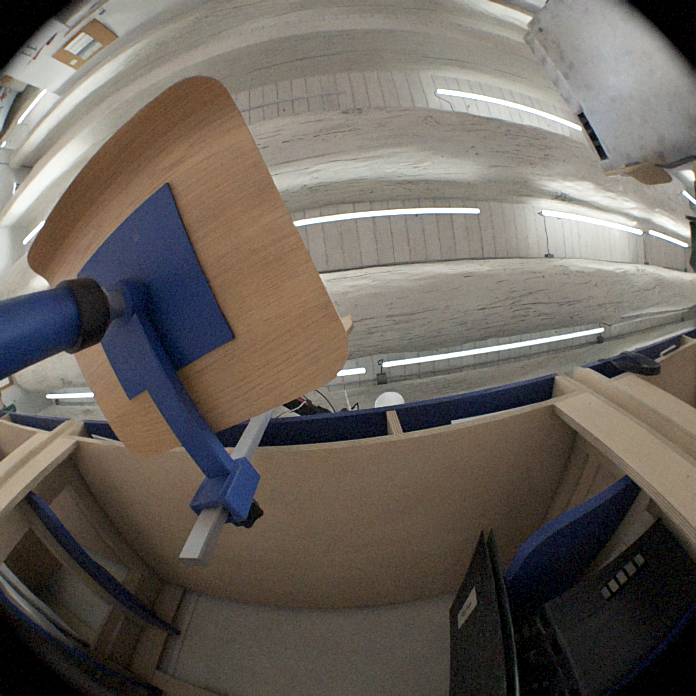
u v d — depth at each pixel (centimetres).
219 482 23.9
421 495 46.6
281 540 49.9
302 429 53.8
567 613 12.7
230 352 25.4
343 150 146.2
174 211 21.1
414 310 161.5
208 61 106.2
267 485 45.2
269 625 53.9
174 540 52.1
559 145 130.0
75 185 15.3
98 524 47.1
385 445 43.2
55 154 102.9
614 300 163.3
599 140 48.8
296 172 156.0
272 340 25.4
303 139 139.4
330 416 53.5
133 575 53.6
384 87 167.1
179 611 51.4
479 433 43.3
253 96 165.9
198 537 17.4
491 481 46.7
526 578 24.2
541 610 15.8
